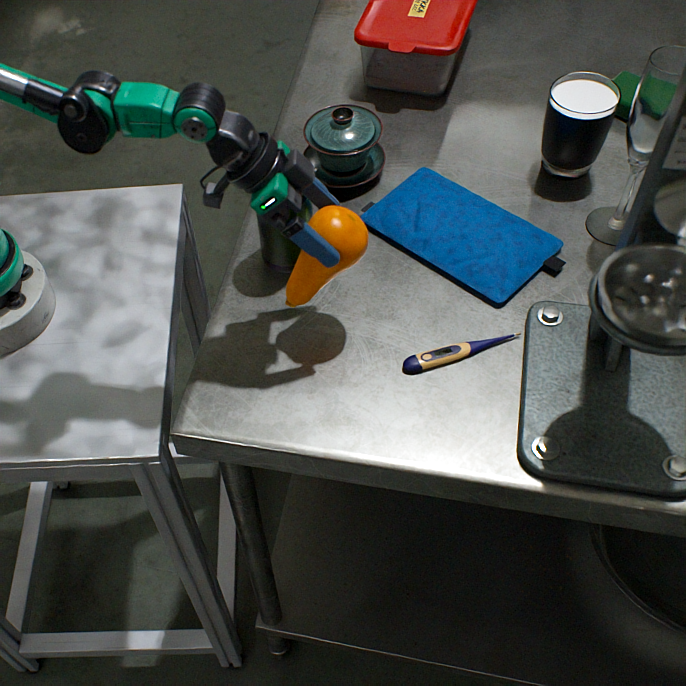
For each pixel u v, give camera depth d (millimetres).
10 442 925
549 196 1003
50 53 2894
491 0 1258
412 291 935
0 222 1140
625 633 1353
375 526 1504
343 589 1440
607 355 826
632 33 1178
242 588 1688
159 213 1121
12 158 2572
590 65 1144
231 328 928
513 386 848
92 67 2821
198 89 712
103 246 1094
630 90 1067
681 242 941
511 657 1348
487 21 1227
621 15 1205
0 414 948
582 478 768
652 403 805
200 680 1588
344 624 1404
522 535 1468
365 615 1410
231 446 845
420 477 807
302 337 911
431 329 901
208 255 2249
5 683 1619
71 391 958
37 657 1535
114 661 1625
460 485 801
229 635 1420
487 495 805
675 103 635
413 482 819
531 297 914
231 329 927
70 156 2552
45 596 1717
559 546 1450
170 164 2486
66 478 945
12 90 676
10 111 2716
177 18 2950
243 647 1617
